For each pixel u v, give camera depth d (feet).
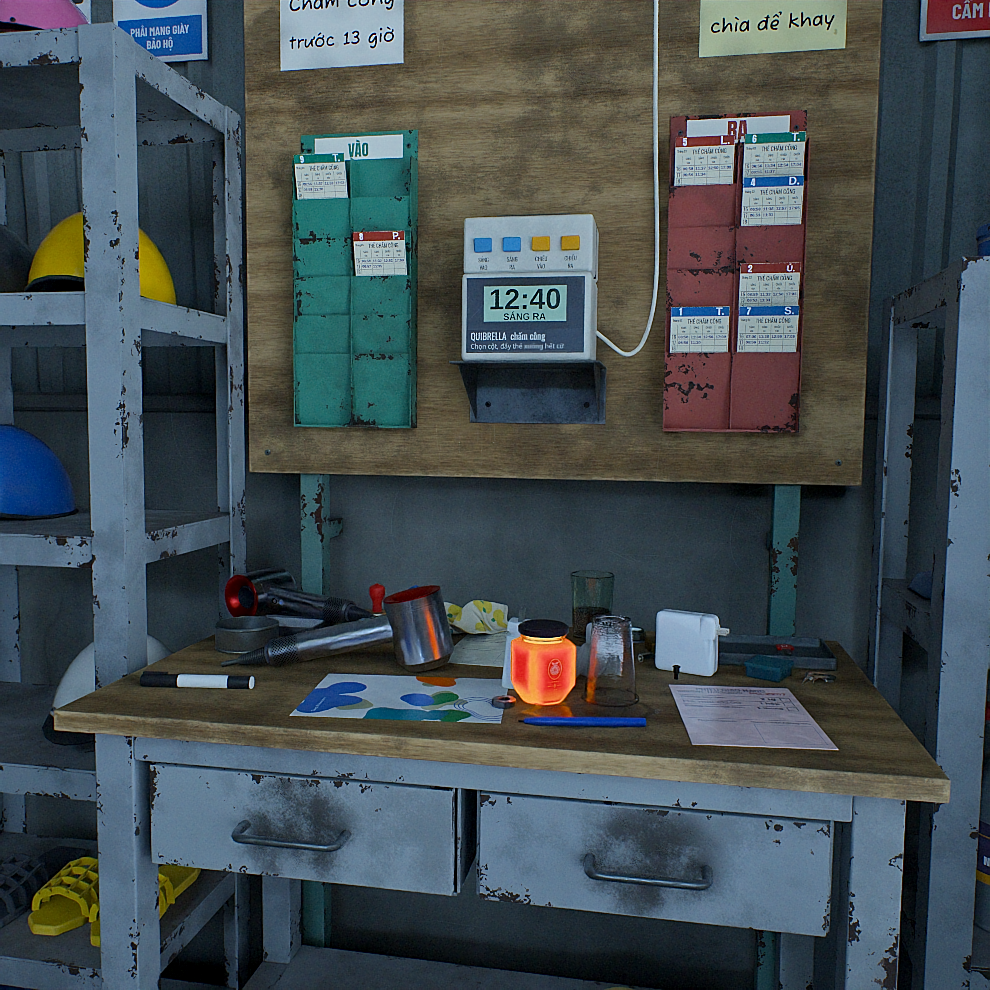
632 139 4.558
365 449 4.947
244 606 4.870
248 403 5.528
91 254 3.890
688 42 4.472
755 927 3.027
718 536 5.082
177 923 4.571
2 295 4.006
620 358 4.654
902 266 5.202
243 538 5.109
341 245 4.760
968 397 3.290
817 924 2.988
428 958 5.610
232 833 3.245
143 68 4.053
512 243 4.247
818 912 2.984
